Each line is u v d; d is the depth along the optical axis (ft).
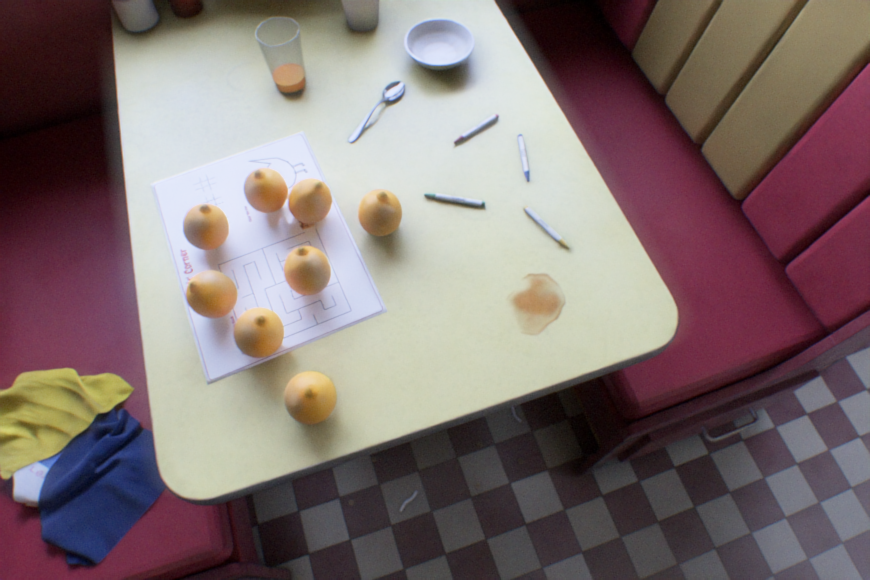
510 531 4.436
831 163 3.068
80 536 2.979
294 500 4.543
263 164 2.975
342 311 2.585
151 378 2.439
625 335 2.530
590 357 2.482
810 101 3.104
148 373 2.449
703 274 3.759
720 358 3.487
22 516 3.059
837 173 3.047
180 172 2.954
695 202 4.028
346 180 2.925
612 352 2.493
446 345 2.510
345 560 4.340
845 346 3.391
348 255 2.719
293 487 4.590
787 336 3.553
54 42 3.920
